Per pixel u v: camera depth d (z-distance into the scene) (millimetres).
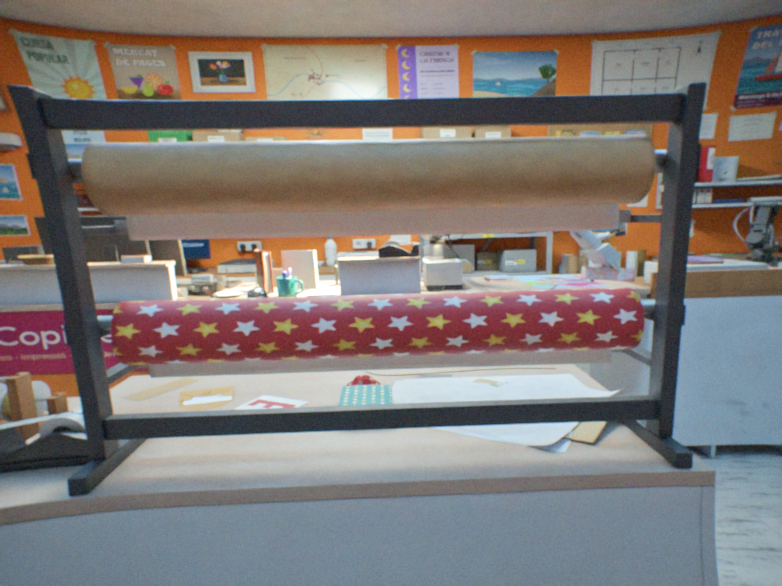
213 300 746
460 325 728
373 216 785
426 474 732
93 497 699
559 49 3924
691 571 762
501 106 674
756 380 2292
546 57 3930
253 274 3610
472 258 4055
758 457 2380
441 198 702
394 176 680
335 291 2312
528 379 1132
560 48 3923
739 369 2277
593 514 738
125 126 660
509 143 691
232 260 3848
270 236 784
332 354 741
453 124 677
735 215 4251
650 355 810
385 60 3887
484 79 3944
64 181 680
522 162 684
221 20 3520
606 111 681
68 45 3792
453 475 728
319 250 4168
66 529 707
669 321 738
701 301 2203
